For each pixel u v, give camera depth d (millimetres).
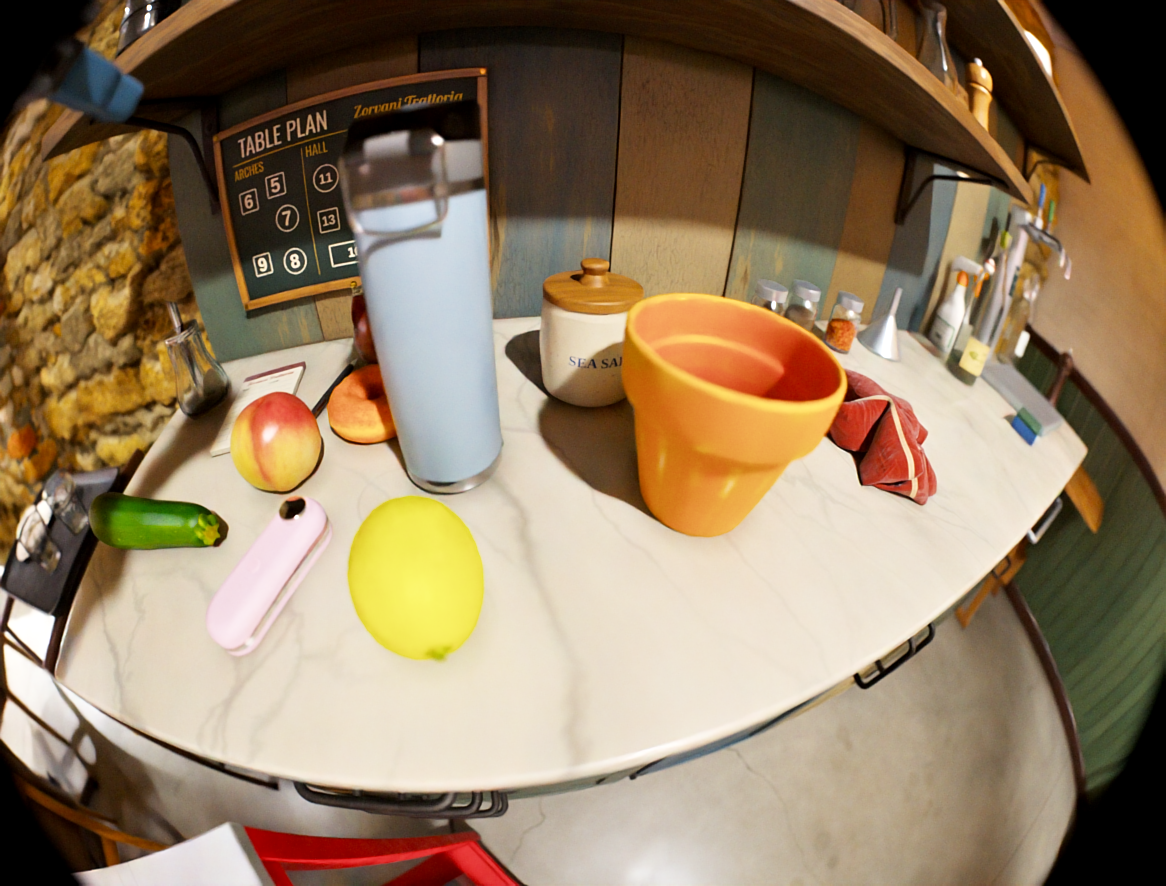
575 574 254
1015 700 631
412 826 664
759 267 549
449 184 171
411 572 173
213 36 105
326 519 261
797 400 251
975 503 292
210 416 370
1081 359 575
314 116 307
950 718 719
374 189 161
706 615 230
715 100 383
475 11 241
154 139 248
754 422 179
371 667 196
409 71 311
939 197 472
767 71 346
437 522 198
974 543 252
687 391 188
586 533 279
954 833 385
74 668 109
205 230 347
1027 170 373
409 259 185
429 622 170
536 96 363
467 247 199
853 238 530
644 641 219
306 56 248
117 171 245
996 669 775
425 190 166
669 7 217
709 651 212
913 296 622
